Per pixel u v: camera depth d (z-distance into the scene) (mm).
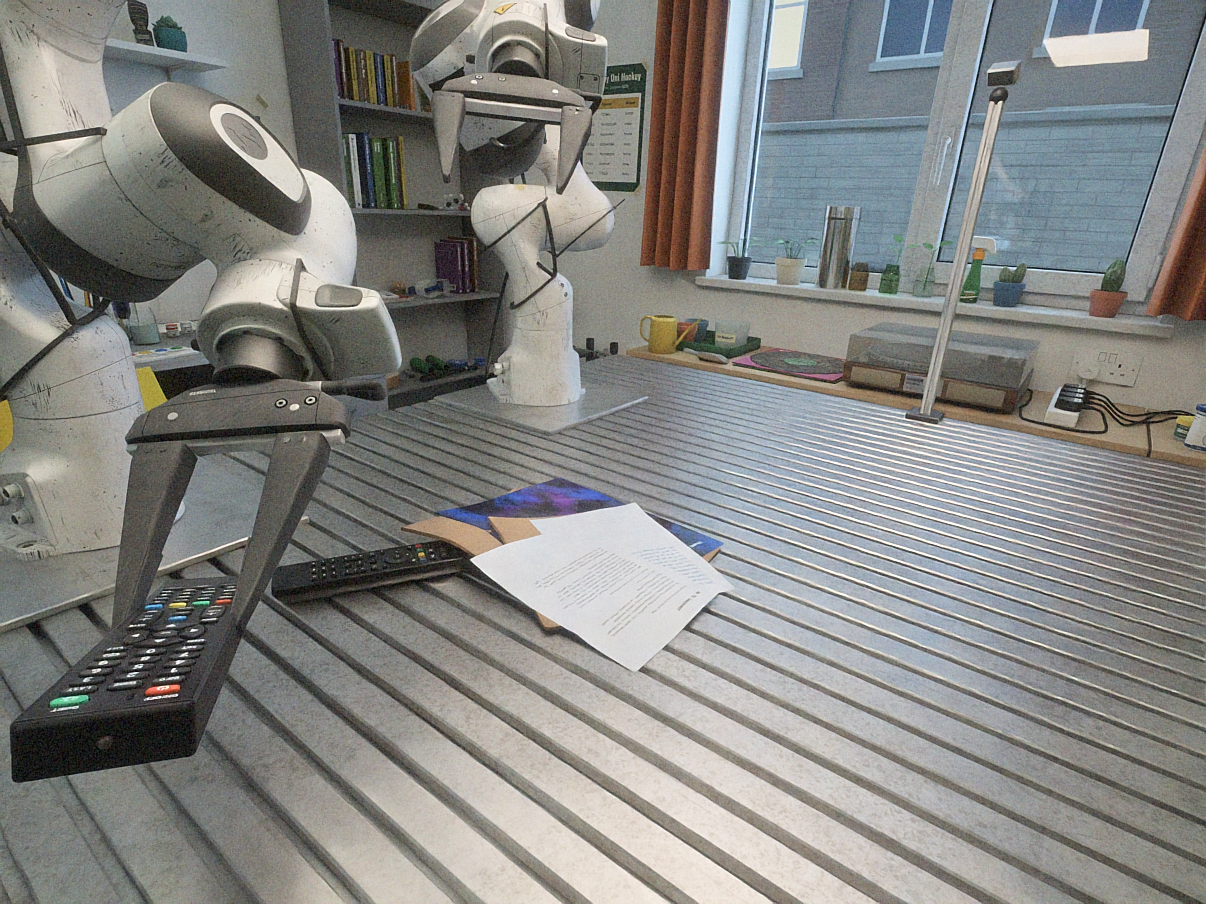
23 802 407
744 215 2346
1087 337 1712
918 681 546
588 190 1123
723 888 373
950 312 1187
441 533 686
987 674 564
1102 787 450
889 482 957
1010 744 484
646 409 1269
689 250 2226
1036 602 668
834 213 2001
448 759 451
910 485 949
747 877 387
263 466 925
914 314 1952
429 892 364
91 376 642
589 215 1124
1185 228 1456
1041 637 611
